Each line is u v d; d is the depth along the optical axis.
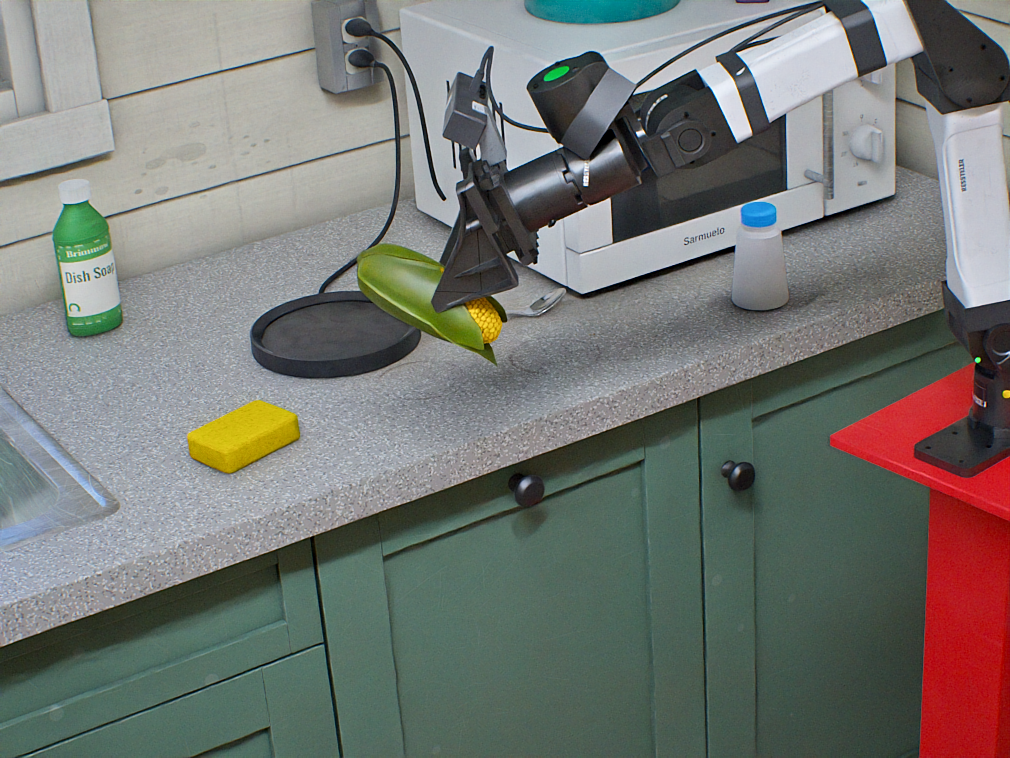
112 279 2.258
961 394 2.004
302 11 2.441
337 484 1.914
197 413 2.070
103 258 2.239
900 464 1.885
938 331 2.342
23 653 1.827
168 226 2.442
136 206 2.410
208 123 2.424
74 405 2.107
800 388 2.250
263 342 2.182
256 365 2.165
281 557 1.947
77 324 2.256
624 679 2.267
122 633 1.888
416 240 2.455
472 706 2.157
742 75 1.714
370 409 2.052
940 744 2.070
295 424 1.990
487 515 2.068
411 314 1.788
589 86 1.706
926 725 2.078
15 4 2.239
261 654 1.974
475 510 2.057
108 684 1.897
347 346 2.154
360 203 2.578
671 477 2.189
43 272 2.372
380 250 1.798
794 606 2.379
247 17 2.404
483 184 1.723
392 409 2.048
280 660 1.990
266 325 2.218
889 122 2.402
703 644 2.313
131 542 1.839
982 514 1.918
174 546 1.829
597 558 2.181
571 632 2.198
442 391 2.077
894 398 2.351
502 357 2.141
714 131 1.723
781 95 1.728
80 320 2.254
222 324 2.269
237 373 2.150
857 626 2.455
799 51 1.714
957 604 1.984
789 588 2.364
